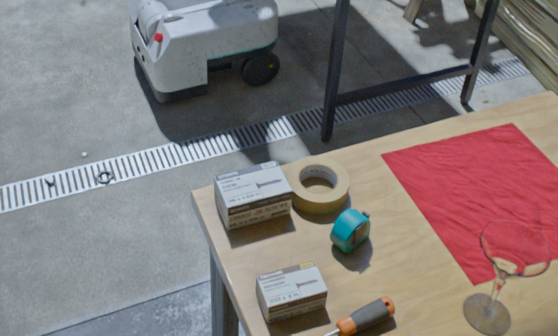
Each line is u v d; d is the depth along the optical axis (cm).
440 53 315.1
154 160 250.1
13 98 278.9
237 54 271.7
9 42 313.8
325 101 250.0
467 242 115.6
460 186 126.8
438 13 346.1
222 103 279.6
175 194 236.1
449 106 281.7
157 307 198.2
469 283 108.8
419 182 127.5
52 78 291.2
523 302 106.1
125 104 277.4
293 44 318.4
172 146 256.4
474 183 127.6
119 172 244.4
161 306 198.5
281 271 104.5
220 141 259.4
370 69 302.8
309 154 254.9
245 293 106.2
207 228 117.0
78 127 264.7
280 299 100.3
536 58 298.5
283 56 309.7
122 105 276.8
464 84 277.8
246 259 111.7
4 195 233.3
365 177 128.4
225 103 279.6
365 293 106.7
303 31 328.3
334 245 114.6
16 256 212.3
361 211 121.1
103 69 297.7
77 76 292.8
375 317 100.3
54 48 310.5
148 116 271.4
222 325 137.4
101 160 249.5
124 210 229.3
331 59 237.1
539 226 119.0
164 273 208.3
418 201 123.3
